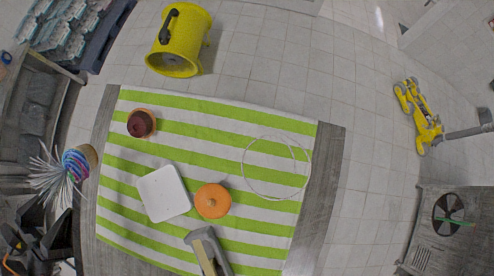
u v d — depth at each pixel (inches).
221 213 14.45
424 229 36.90
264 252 15.54
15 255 25.33
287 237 15.71
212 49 51.83
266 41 52.15
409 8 57.27
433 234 32.44
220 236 15.73
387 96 50.36
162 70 45.70
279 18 53.40
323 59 51.55
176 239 15.65
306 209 16.05
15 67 19.08
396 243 44.55
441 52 40.35
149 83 50.61
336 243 45.16
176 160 16.53
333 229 45.69
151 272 15.16
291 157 16.57
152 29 53.21
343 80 50.76
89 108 49.91
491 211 14.07
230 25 52.95
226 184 16.30
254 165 16.49
